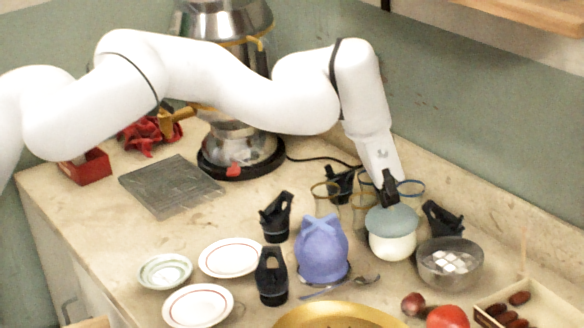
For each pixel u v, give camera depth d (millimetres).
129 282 1463
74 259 1619
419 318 1304
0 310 1973
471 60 1373
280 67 1224
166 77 1058
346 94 1217
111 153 1897
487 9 1026
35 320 2037
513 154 1369
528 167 1350
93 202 1715
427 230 1508
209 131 1778
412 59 1504
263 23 1602
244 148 1719
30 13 1759
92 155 1865
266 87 1125
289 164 1770
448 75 1436
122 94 1035
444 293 1351
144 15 1906
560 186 1305
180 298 1388
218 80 1134
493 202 1433
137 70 1029
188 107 1684
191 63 1119
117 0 1856
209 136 1761
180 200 1660
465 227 1504
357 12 1594
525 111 1311
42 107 1022
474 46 1355
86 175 1771
